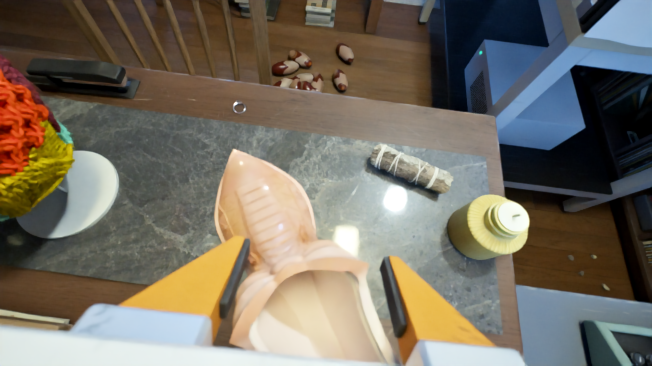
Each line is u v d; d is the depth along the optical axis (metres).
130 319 0.063
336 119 0.468
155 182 0.409
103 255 0.368
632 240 1.111
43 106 0.282
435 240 0.395
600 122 1.314
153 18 1.545
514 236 0.326
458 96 1.142
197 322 0.065
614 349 0.386
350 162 0.435
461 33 1.279
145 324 0.063
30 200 0.296
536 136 0.998
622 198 1.170
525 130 0.974
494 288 0.375
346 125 0.465
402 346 0.082
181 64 1.434
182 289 0.075
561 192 1.047
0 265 0.361
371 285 0.369
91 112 0.447
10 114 0.246
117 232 0.379
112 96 0.462
